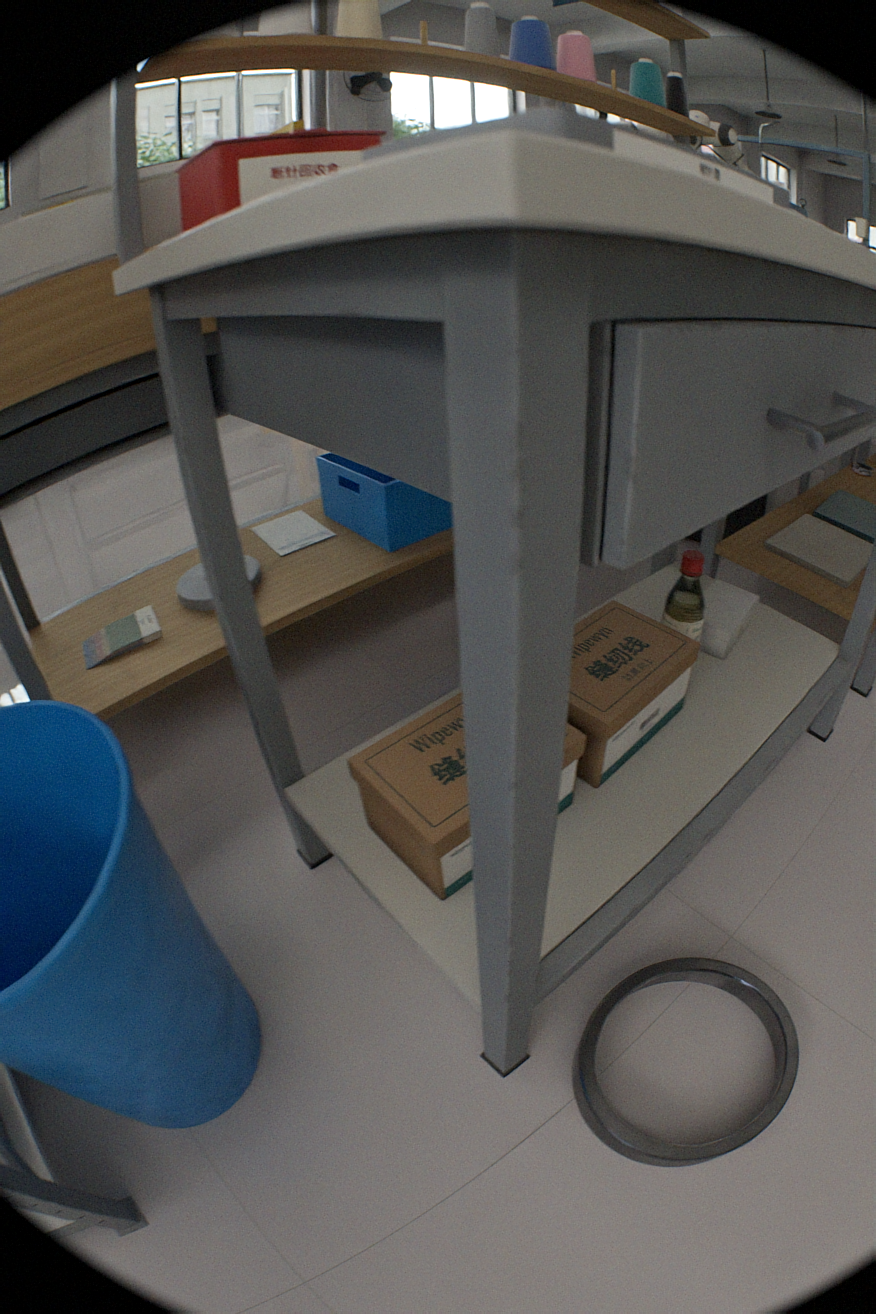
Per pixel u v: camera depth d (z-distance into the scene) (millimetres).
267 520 1595
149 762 1175
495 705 311
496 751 331
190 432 544
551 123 141
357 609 1570
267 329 432
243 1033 678
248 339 465
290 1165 608
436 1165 621
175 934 524
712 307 262
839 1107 614
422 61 433
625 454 254
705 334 244
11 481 761
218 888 955
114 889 410
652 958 850
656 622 930
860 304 391
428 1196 585
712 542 1436
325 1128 656
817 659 1057
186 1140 615
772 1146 592
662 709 899
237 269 323
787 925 866
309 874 983
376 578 1354
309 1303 442
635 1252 502
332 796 855
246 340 469
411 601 1589
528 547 250
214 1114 636
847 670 1043
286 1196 570
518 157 122
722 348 258
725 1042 731
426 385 325
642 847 775
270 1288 452
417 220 156
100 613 1289
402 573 1697
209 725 1258
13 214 2604
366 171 158
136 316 690
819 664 1046
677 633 908
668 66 4956
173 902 538
